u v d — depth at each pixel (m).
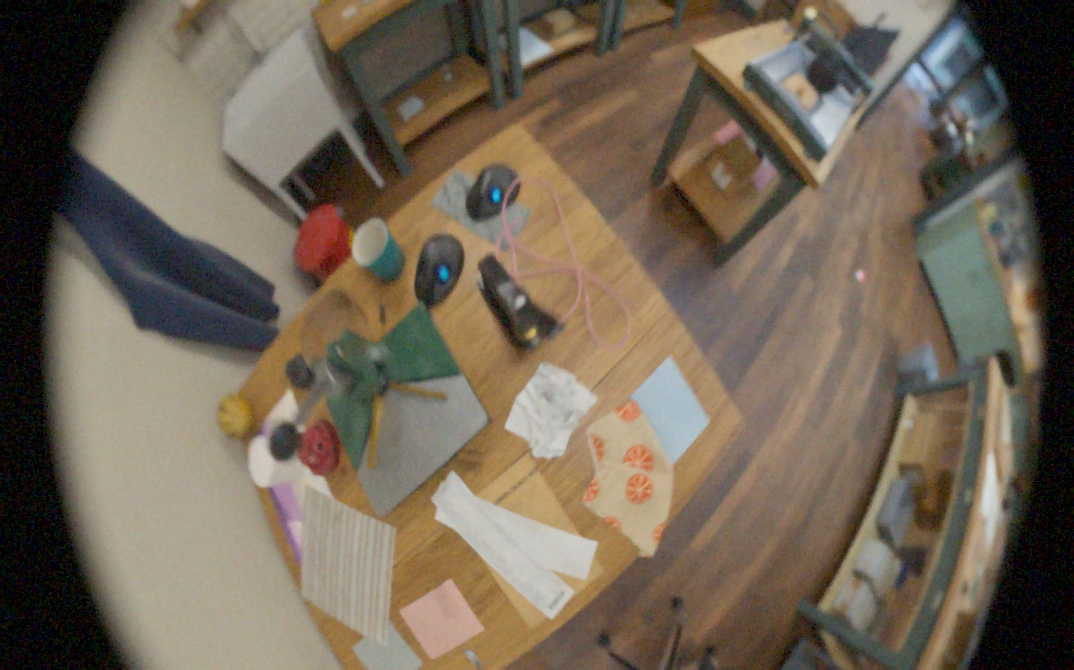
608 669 1.081
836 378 1.396
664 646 1.103
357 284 0.548
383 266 0.487
